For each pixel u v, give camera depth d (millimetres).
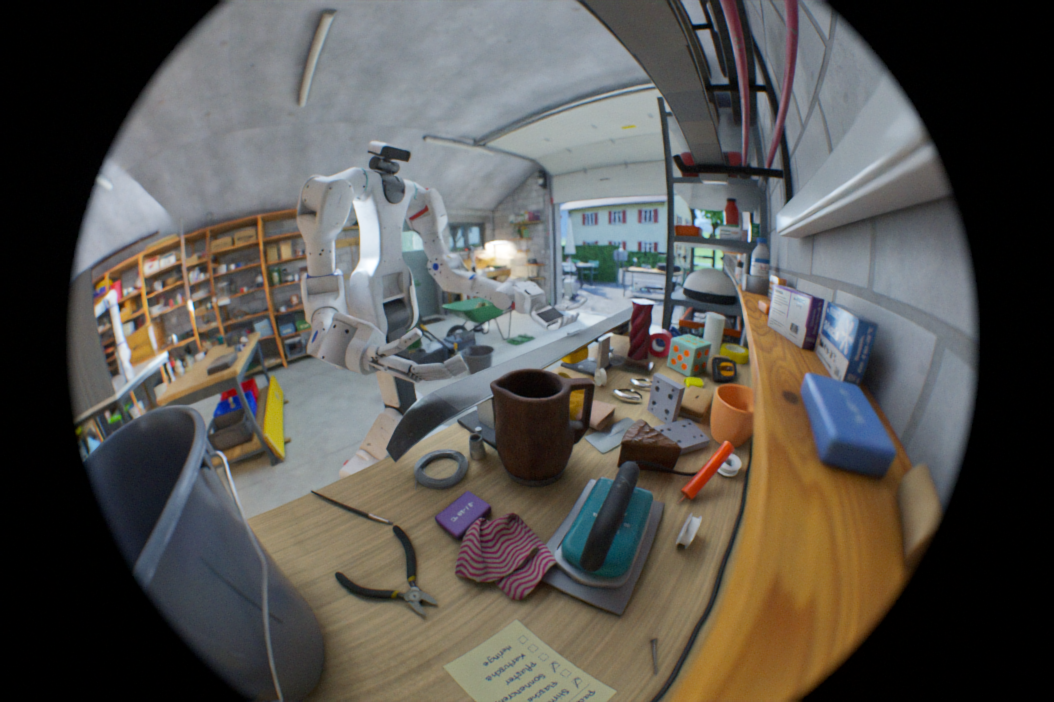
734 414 381
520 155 3766
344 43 775
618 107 2058
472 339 3031
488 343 3620
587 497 342
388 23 741
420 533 304
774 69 184
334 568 217
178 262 1347
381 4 536
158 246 991
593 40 1123
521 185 5005
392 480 400
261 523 236
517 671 125
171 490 83
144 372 639
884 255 72
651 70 194
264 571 78
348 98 1507
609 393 668
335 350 401
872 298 99
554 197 4513
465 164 3764
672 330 945
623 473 273
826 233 202
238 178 1571
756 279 534
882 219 64
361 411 2038
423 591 217
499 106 2293
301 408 2001
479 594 222
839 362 117
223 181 1416
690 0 431
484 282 938
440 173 3753
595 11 110
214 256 2017
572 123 2571
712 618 138
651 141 2735
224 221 1922
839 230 159
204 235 1714
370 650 121
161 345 1353
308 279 574
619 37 145
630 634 154
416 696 79
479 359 2578
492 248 6028
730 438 397
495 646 156
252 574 77
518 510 353
